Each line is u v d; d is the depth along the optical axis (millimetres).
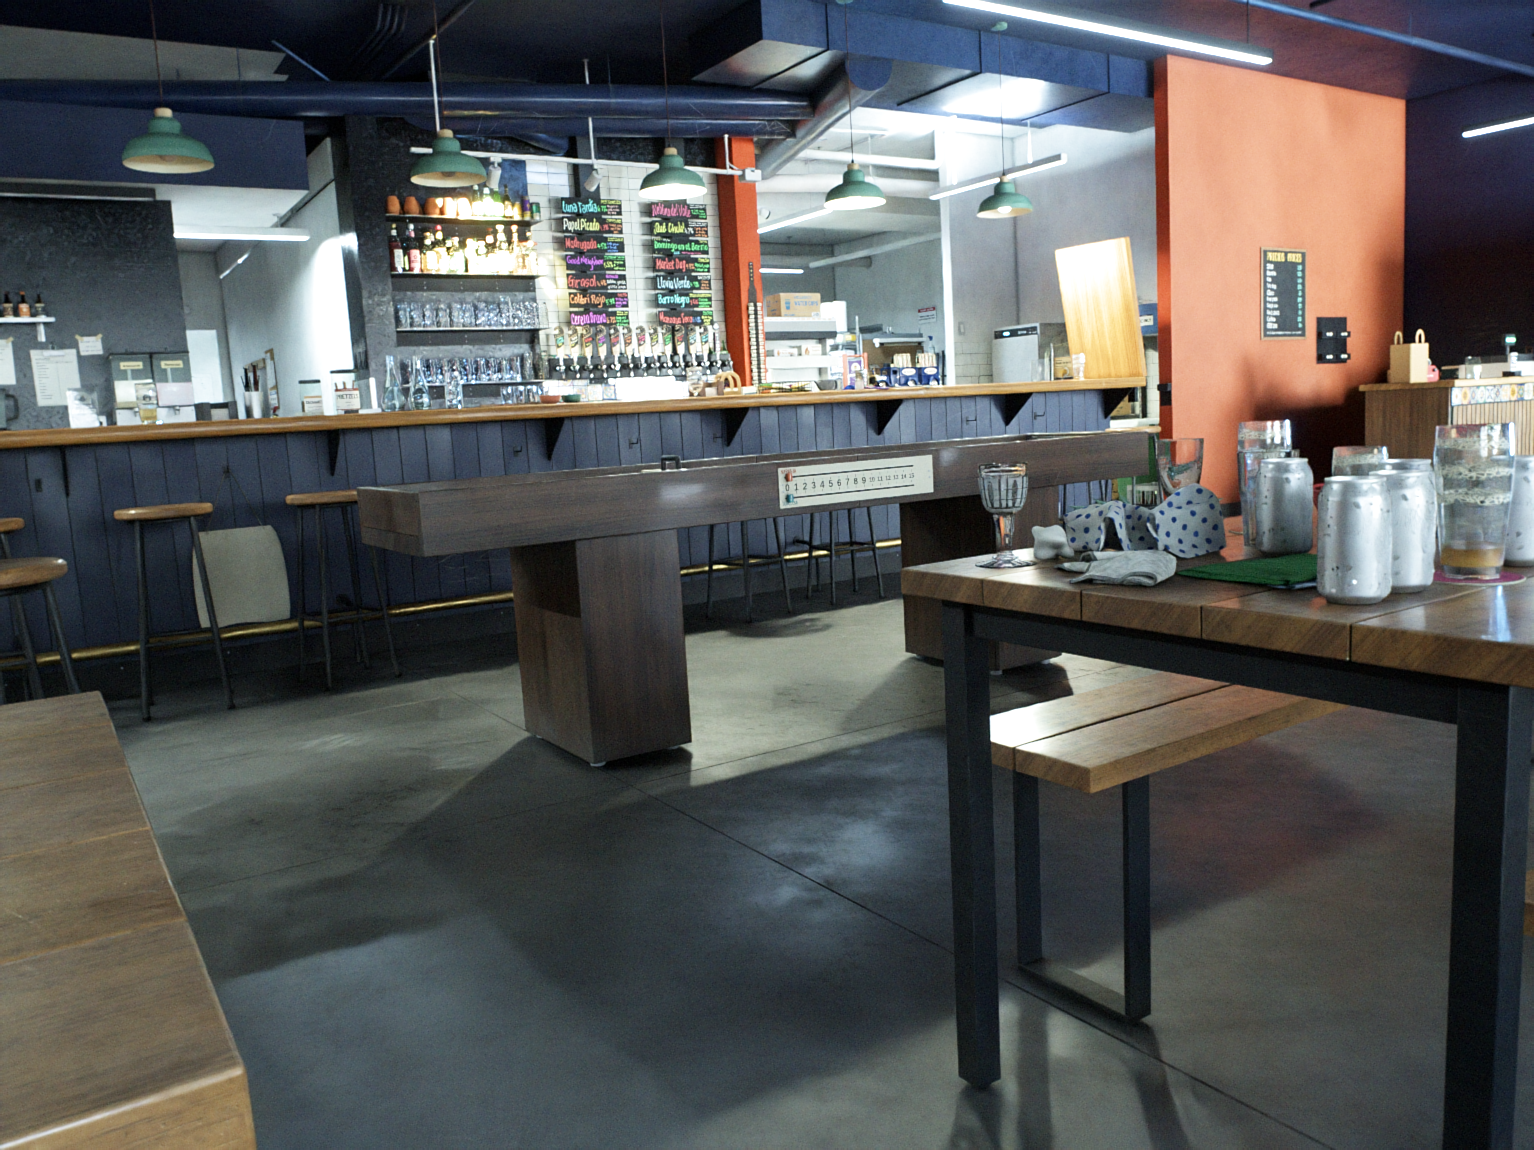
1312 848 2444
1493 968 1016
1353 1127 1515
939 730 3504
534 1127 1625
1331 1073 1639
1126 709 1930
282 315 9171
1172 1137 1520
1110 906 2227
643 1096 1686
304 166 6918
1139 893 1769
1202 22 7427
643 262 8470
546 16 6662
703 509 3349
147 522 4165
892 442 6805
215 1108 403
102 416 6858
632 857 2623
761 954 2114
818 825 2759
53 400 6699
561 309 8159
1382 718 3353
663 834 2758
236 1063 409
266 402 10160
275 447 4973
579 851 2678
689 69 7850
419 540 2936
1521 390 8120
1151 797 2815
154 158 4956
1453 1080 1058
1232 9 7197
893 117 9477
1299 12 6788
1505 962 1017
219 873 2660
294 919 2381
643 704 3354
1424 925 2066
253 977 2130
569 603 3282
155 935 521
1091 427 7711
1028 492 4121
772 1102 1654
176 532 4791
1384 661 1027
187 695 4603
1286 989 1878
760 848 2633
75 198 6688
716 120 8030
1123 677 4026
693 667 4592
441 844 2773
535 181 7974
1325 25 6991
